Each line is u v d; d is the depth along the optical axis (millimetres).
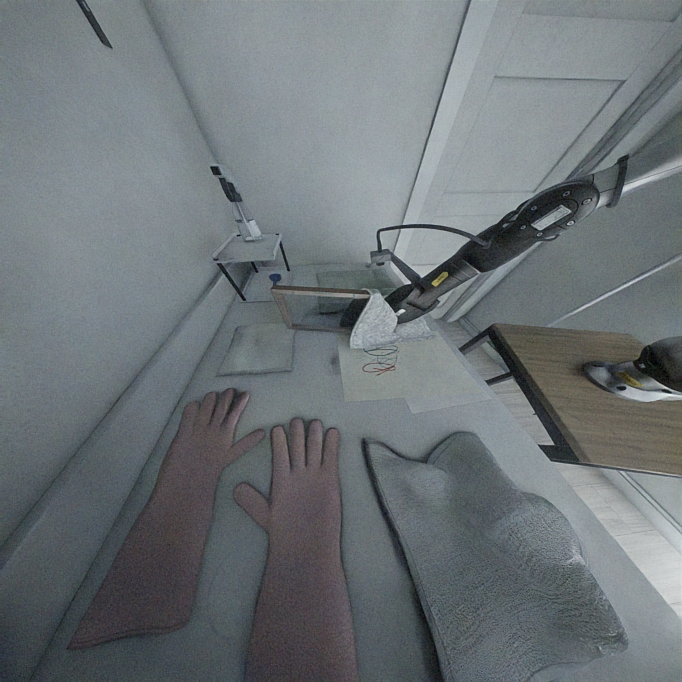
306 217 796
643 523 762
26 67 205
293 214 781
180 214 417
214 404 323
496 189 821
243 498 228
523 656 157
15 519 164
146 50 376
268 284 650
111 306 259
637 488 786
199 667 157
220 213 600
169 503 224
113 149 288
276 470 250
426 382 359
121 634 163
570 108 621
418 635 167
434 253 1099
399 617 174
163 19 405
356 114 551
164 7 394
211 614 175
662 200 657
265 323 486
